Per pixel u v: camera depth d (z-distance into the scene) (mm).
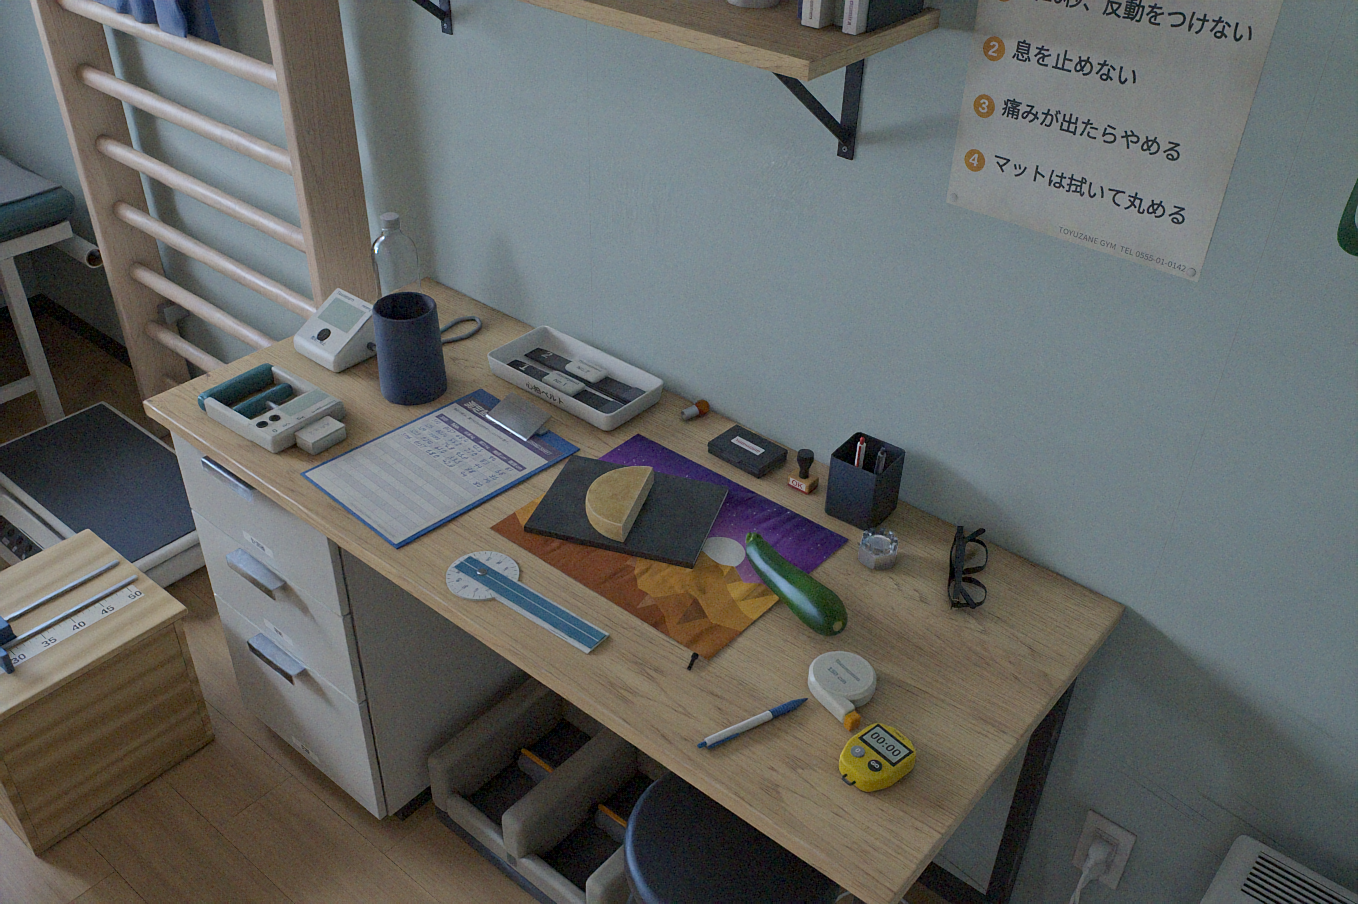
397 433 1743
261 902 1935
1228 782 1511
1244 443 1302
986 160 1351
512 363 1904
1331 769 1408
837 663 1364
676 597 1477
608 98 1682
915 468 1617
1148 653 1504
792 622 1449
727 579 1507
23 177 2785
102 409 2847
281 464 1681
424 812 2084
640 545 1540
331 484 1641
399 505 1607
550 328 1940
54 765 1944
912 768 1266
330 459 1689
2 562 2582
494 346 1957
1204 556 1393
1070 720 1635
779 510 1623
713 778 1255
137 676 2004
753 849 1506
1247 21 1118
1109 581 1494
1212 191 1206
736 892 1456
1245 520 1340
